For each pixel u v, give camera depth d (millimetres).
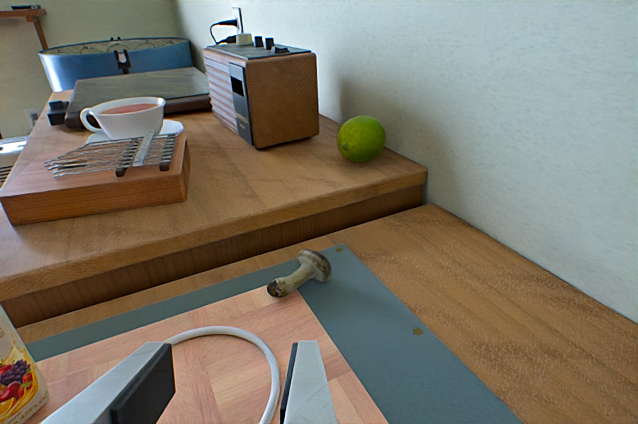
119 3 1895
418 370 275
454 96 425
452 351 292
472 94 403
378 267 384
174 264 397
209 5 1298
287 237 445
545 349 289
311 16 676
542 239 370
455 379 267
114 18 1911
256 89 518
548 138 340
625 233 302
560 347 290
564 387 262
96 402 94
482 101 393
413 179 486
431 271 375
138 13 1945
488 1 360
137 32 1976
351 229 447
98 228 392
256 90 518
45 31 1818
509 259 385
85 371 285
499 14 353
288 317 324
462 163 439
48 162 441
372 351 291
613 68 282
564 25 305
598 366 275
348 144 481
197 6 1466
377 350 292
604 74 288
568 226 343
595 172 311
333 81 662
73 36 1871
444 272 372
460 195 454
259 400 259
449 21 406
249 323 320
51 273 342
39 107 1923
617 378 266
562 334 301
